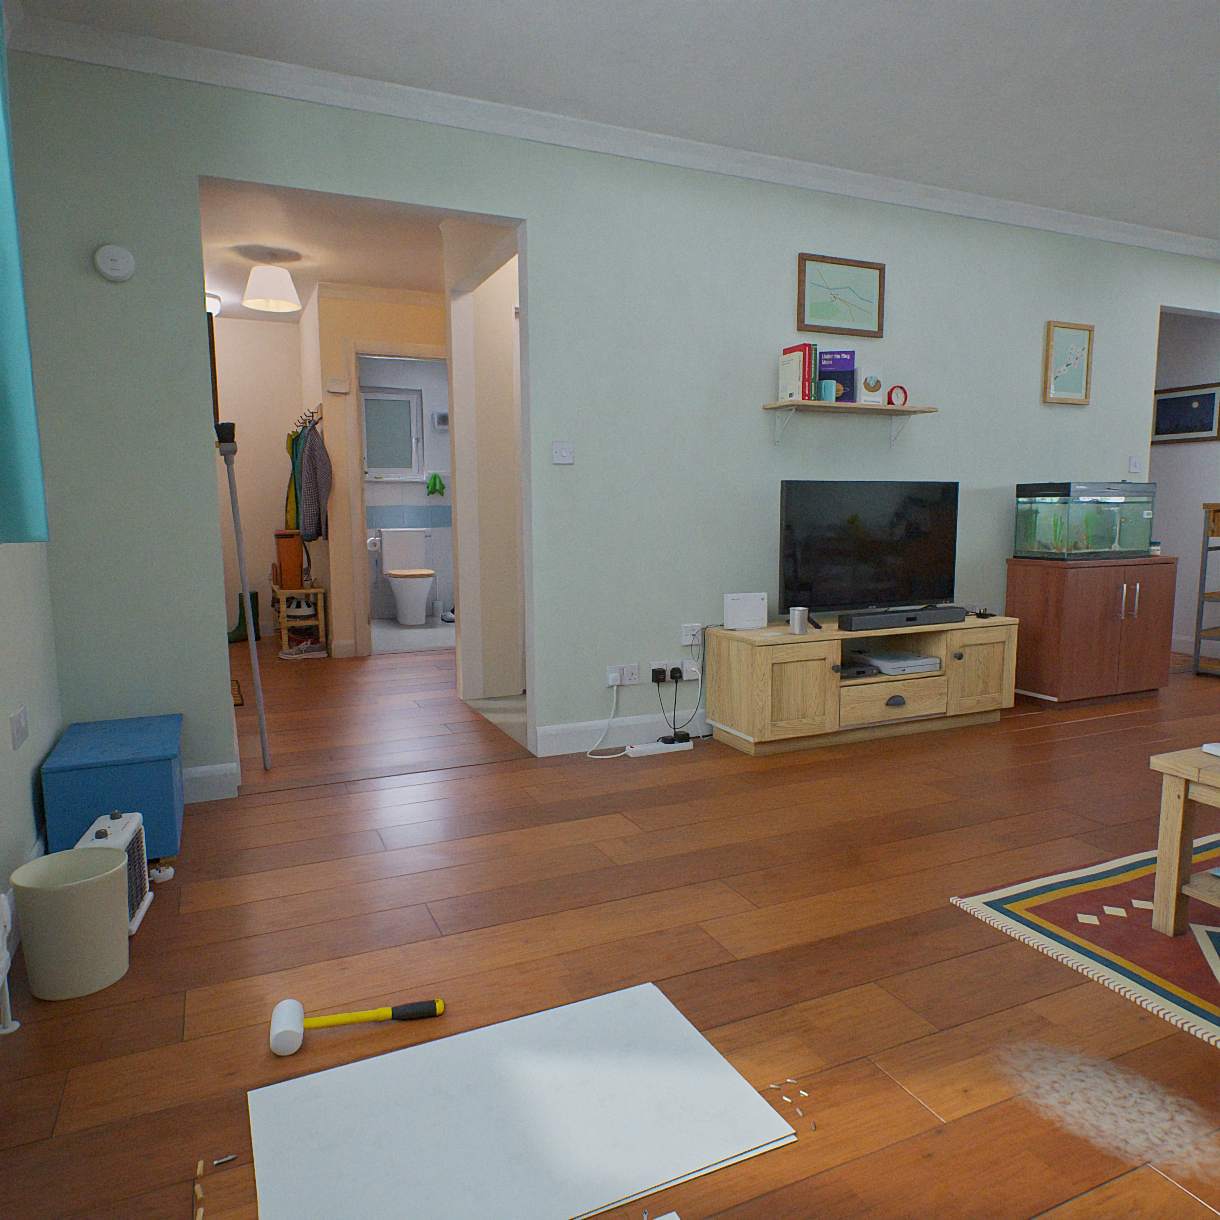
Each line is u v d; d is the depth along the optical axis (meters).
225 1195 1.270
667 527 3.622
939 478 4.202
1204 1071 1.533
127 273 2.700
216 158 2.798
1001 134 3.357
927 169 3.702
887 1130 1.394
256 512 6.729
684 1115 1.424
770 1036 1.642
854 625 3.545
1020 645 4.354
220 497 6.613
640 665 3.643
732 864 2.430
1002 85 2.964
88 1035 1.660
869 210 3.860
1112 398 4.636
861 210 3.842
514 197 3.206
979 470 4.303
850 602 3.809
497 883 2.318
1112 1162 1.323
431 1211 1.233
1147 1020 1.685
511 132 3.157
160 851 2.455
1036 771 3.256
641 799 2.974
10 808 2.080
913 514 3.900
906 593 3.935
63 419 2.707
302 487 5.761
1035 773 3.232
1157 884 2.022
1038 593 4.240
